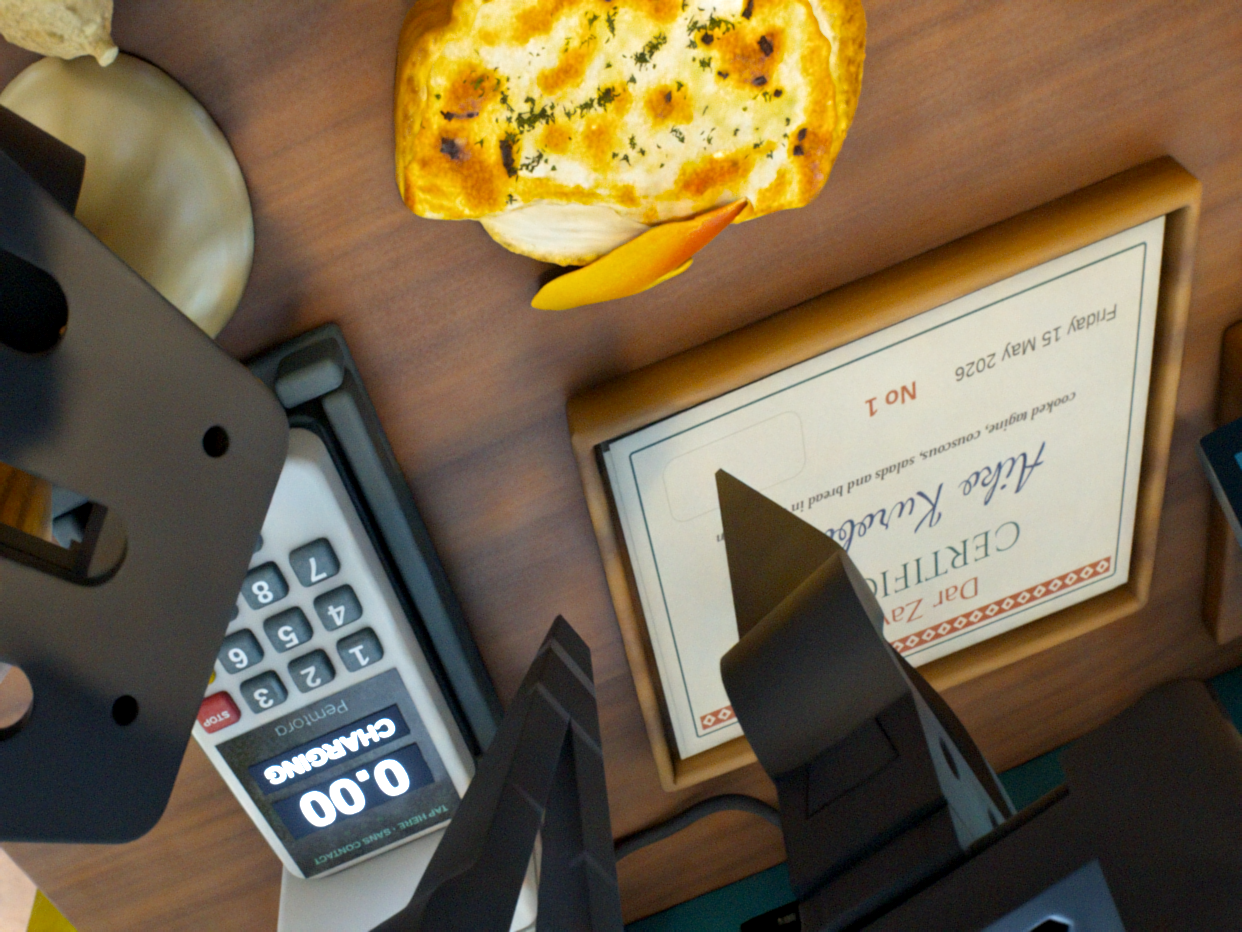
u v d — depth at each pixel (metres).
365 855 0.389
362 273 0.307
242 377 0.099
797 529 0.142
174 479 0.098
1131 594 0.416
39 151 0.122
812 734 0.111
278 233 0.297
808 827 0.106
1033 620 0.424
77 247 0.090
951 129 0.313
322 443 0.305
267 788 0.360
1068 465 0.373
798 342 0.322
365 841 0.384
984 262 0.320
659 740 0.410
